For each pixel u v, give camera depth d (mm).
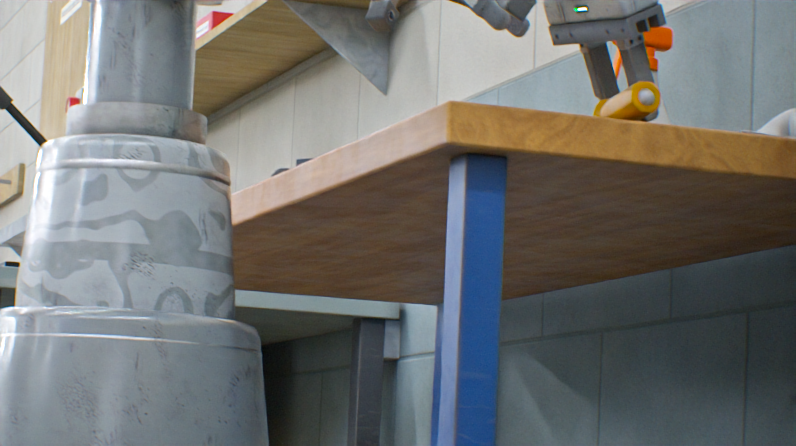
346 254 2786
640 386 2866
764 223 2317
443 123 1940
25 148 7336
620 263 2734
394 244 2658
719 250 2559
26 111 7383
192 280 1917
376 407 3714
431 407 3575
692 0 2825
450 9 3661
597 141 1972
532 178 2094
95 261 1900
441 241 2606
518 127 1950
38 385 1864
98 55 1988
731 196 2142
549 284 3015
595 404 2990
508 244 2602
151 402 1852
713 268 2706
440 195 2235
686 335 2757
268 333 4167
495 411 1943
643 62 2054
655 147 1988
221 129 4976
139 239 1904
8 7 7936
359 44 3923
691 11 2825
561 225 2413
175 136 1961
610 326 2969
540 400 3166
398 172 2100
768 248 2519
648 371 2848
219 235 1954
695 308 2741
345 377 3999
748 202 2175
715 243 2499
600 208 2268
